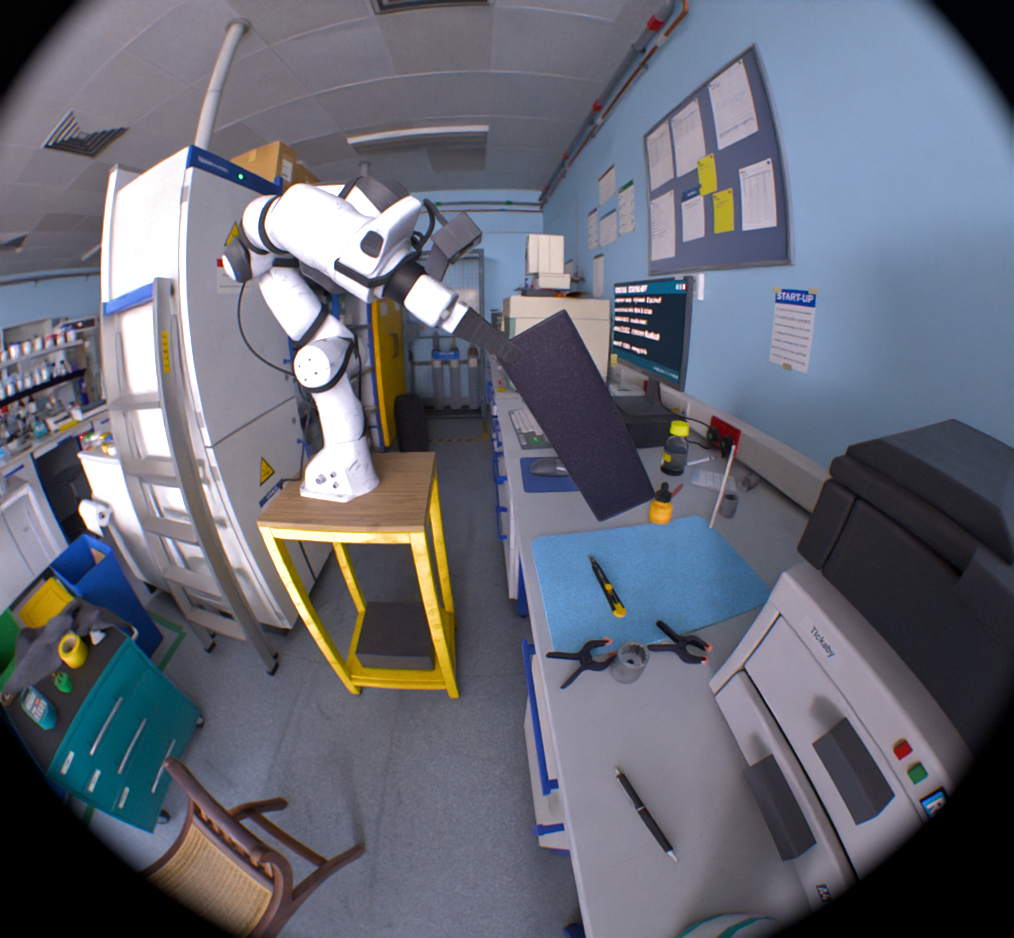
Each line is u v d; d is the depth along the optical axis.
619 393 1.401
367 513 0.696
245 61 0.734
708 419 0.991
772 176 0.570
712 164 0.800
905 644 0.064
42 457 0.810
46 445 0.744
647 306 0.972
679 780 0.166
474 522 2.065
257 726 0.621
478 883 0.241
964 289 0.147
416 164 2.775
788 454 0.640
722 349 0.964
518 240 3.932
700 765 0.175
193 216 0.590
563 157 2.417
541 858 0.329
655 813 0.135
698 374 1.117
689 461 0.898
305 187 0.279
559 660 0.355
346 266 0.297
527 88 1.545
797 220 0.546
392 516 0.692
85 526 1.085
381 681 0.871
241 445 0.941
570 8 0.772
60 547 0.715
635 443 0.981
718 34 0.478
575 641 0.379
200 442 0.772
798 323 0.621
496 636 1.238
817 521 0.181
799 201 0.519
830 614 0.145
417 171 2.963
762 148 0.564
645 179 1.298
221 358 0.833
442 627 0.777
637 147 1.294
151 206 0.519
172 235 0.571
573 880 0.238
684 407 1.126
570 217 2.653
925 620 0.057
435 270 0.339
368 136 2.018
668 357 0.871
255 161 1.033
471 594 1.480
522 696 0.950
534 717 0.318
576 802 0.167
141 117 0.629
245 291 0.929
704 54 0.595
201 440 0.770
